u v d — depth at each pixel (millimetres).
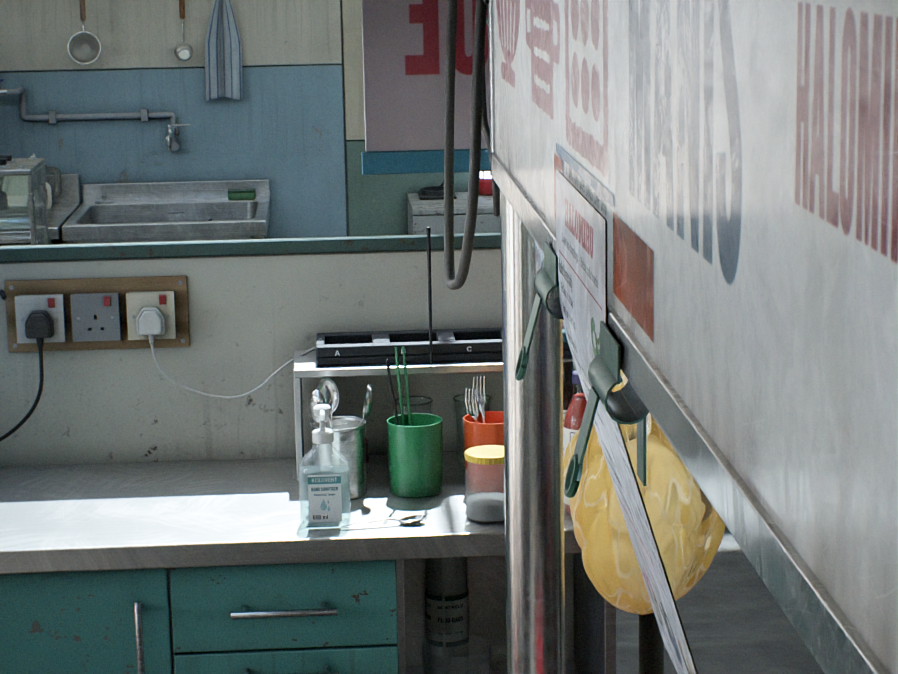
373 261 3722
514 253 1673
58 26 7183
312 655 3334
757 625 5353
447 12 1899
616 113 958
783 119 606
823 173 559
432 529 3304
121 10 7185
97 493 3553
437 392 3777
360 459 3483
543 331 1683
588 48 1054
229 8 7127
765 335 641
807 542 592
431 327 3575
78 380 3731
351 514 3397
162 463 3744
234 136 7295
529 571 1722
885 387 503
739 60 668
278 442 3777
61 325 3668
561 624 1744
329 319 3738
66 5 7170
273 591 3309
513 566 1729
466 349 3598
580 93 1093
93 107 7245
